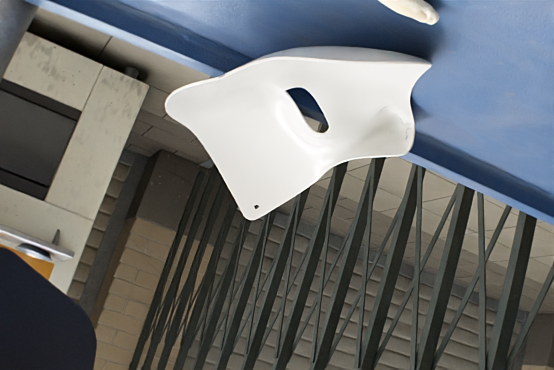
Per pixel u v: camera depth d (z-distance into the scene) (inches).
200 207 102.01
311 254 64.27
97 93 77.30
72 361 3.41
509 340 39.36
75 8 15.28
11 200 71.15
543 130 16.12
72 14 15.39
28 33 74.27
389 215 109.96
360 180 98.45
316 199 112.04
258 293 73.38
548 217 19.75
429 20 12.59
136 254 103.91
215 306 80.05
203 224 109.40
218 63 16.47
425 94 16.10
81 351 3.51
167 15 15.62
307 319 61.84
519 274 40.41
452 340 138.97
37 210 72.36
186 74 79.86
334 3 13.51
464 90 15.42
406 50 14.49
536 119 15.72
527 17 12.19
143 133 103.75
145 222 105.28
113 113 77.89
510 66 13.93
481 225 44.44
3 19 15.14
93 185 75.70
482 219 44.59
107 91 77.89
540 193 19.61
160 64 78.96
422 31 13.63
